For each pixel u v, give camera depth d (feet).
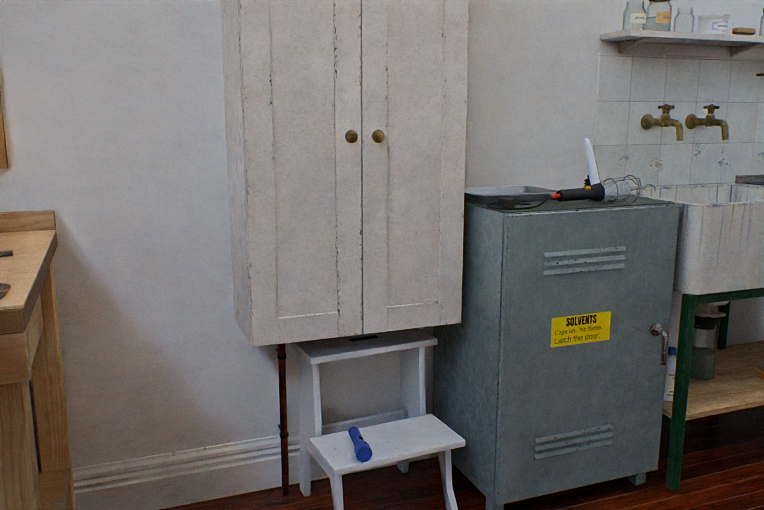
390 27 5.924
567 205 6.513
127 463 6.710
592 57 7.767
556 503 6.974
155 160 6.322
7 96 5.813
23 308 3.673
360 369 7.450
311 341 6.773
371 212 6.144
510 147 7.606
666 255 6.722
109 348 6.481
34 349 5.214
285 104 5.727
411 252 6.384
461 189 6.419
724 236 6.766
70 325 6.322
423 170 6.277
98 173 6.172
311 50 5.722
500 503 6.555
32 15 5.770
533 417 6.507
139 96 6.176
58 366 6.022
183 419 6.858
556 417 6.605
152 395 6.705
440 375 7.500
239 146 5.866
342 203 6.032
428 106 6.180
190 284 6.640
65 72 5.934
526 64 7.489
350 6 5.744
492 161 7.558
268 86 5.626
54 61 5.889
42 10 5.789
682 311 6.903
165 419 6.794
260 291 5.915
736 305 9.265
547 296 6.312
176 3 6.145
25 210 6.018
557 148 7.822
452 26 6.095
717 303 7.989
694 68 8.250
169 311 6.616
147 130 6.251
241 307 6.361
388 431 6.703
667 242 6.697
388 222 6.248
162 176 6.369
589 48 7.732
